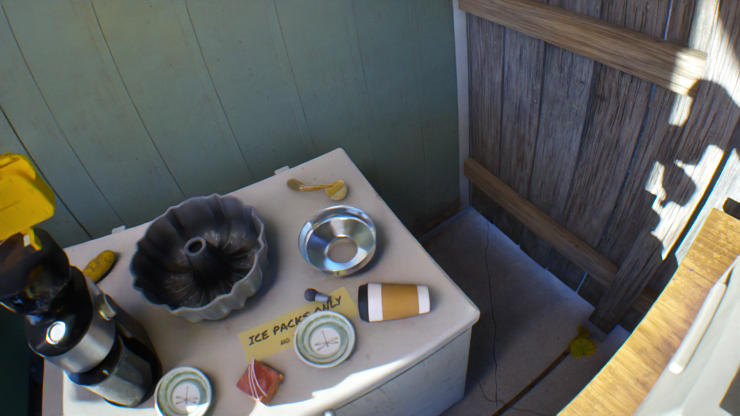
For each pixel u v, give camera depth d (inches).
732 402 6.56
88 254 20.90
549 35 31.99
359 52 37.43
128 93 26.06
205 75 29.47
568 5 30.96
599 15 28.34
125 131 26.44
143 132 27.31
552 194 38.55
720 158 18.74
